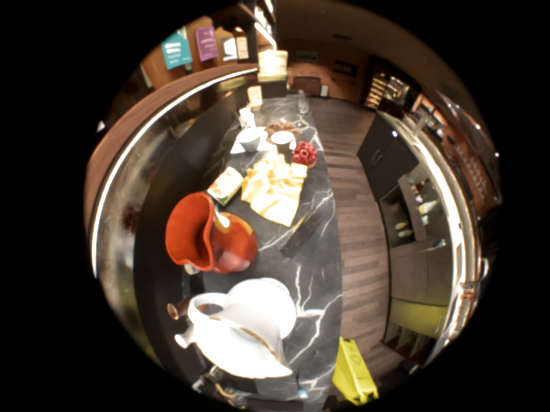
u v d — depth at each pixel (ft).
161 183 0.658
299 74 8.190
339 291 0.829
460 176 0.995
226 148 1.572
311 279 0.886
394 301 2.317
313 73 7.965
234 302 0.406
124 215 0.231
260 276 0.888
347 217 4.303
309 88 9.255
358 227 4.132
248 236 0.690
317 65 6.883
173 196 0.839
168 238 0.369
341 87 9.260
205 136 1.247
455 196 1.305
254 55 0.744
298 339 0.615
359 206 4.506
